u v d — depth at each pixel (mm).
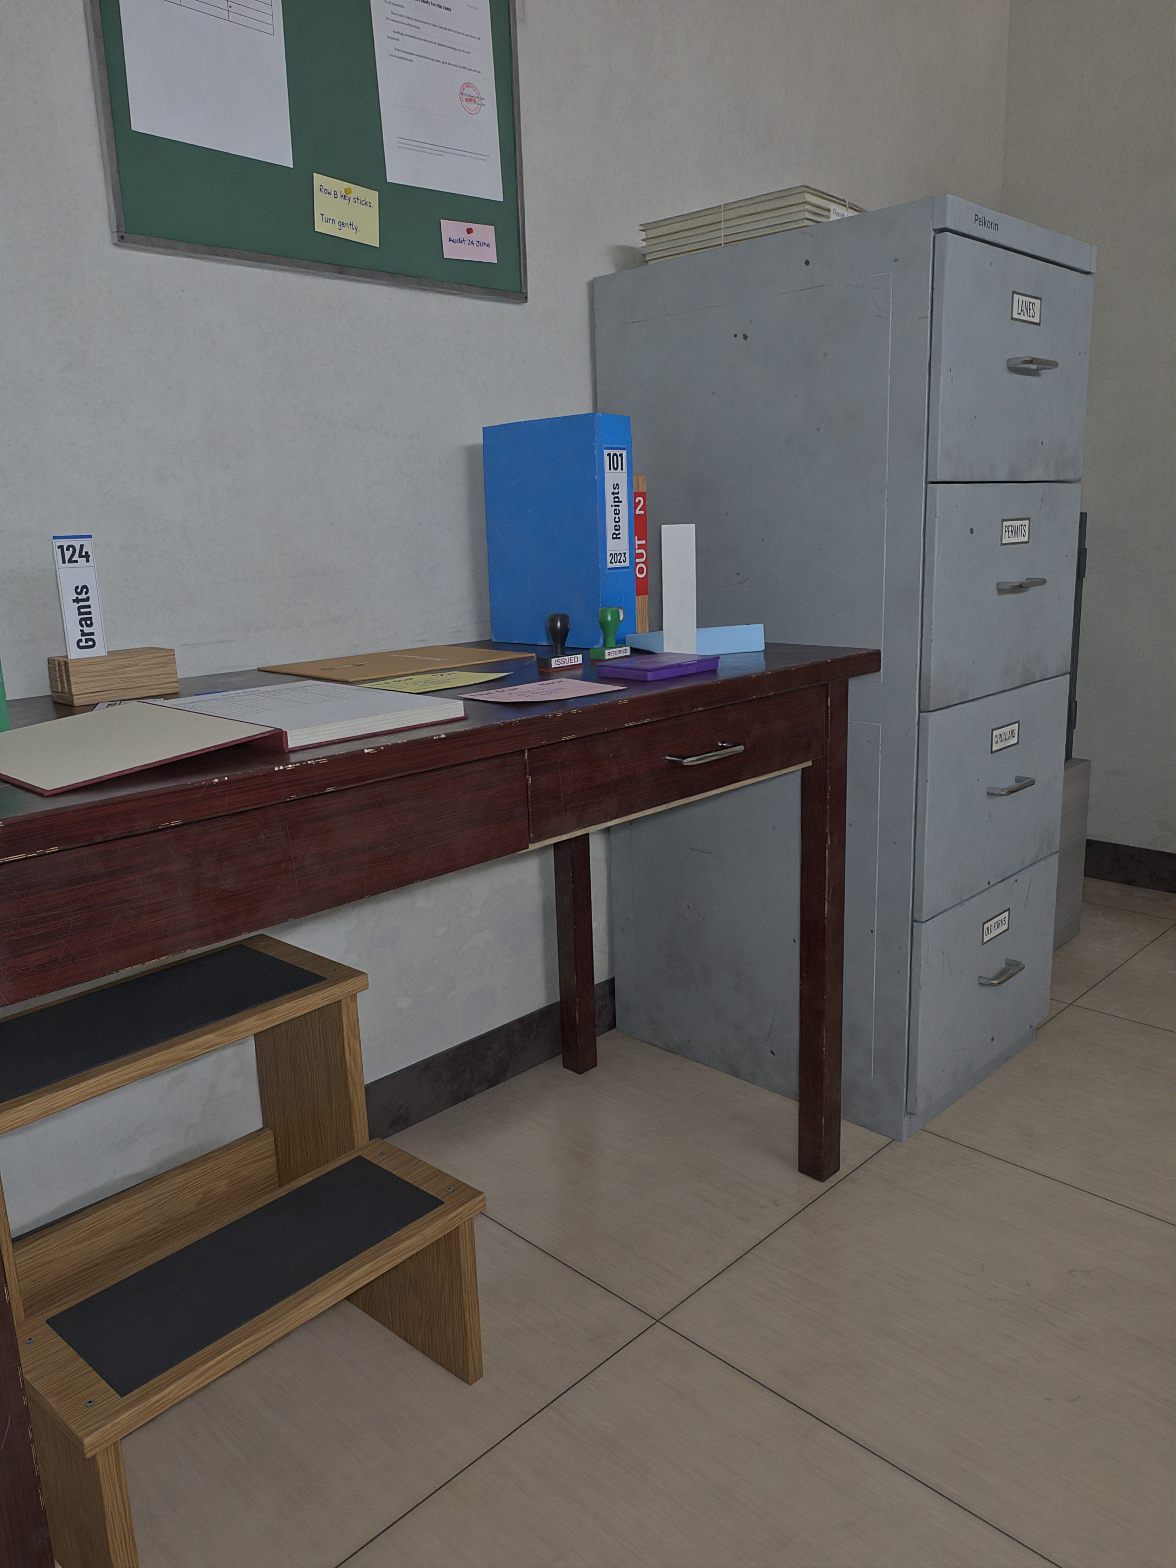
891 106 2401
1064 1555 1043
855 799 1675
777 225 1680
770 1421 1208
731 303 1669
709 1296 1405
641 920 2038
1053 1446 1164
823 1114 1610
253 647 1526
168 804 822
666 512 1827
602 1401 1244
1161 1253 1456
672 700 1205
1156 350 2601
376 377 1604
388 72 1538
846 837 1698
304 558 1562
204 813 843
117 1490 956
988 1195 1592
